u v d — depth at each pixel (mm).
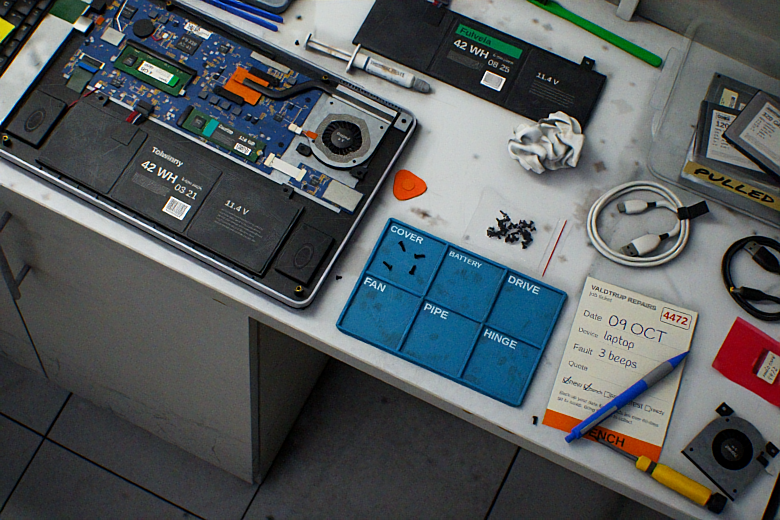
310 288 1197
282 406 1741
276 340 1472
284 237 1209
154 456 1896
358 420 1942
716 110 1290
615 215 1260
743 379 1201
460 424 1951
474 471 1924
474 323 1202
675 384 1193
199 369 1490
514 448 1943
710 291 1235
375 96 1275
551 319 1209
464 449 1936
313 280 1200
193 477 1888
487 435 1948
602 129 1298
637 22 1354
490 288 1217
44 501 1855
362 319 1195
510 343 1196
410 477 1913
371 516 1885
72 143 1230
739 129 1272
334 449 1921
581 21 1342
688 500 1151
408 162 1266
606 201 1261
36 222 1329
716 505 1136
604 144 1291
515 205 1256
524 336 1200
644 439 1170
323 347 1197
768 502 1210
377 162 1254
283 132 1256
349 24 1324
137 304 1399
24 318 1649
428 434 1941
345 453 1920
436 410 1957
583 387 1185
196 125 1248
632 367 1197
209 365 1461
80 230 1229
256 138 1252
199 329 1375
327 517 1880
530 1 1350
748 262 1251
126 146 1233
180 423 1725
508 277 1223
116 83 1263
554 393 1181
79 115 1242
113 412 1842
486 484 1917
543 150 1240
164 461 1894
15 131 1231
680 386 1194
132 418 1820
